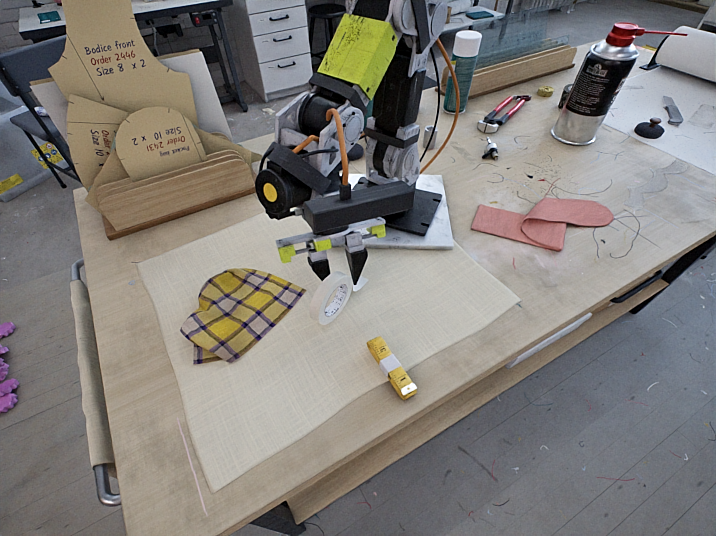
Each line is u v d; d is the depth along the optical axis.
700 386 1.398
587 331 1.293
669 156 0.845
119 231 0.697
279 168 0.420
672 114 0.954
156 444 0.458
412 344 0.542
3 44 2.425
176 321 0.577
